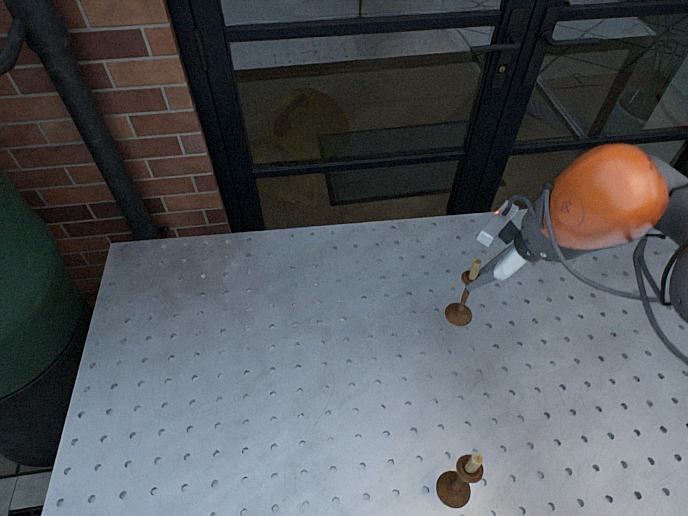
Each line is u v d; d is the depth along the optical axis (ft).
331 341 3.222
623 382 3.050
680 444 2.809
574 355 3.167
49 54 3.319
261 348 3.186
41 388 4.243
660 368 3.112
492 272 2.640
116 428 2.849
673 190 1.966
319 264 3.633
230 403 2.949
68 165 4.386
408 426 2.866
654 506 2.602
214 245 3.746
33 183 4.488
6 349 3.615
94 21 3.447
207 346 3.193
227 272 3.584
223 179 4.906
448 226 3.886
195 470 2.704
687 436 2.839
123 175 4.279
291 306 3.395
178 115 4.142
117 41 3.580
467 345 3.209
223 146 4.584
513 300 3.438
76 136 4.162
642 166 1.795
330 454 2.763
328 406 2.941
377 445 2.796
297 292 3.471
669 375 3.082
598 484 2.670
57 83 3.497
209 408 2.928
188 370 3.084
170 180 4.693
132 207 4.549
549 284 3.529
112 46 3.603
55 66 3.390
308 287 3.499
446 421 2.887
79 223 4.969
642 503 2.611
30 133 4.076
